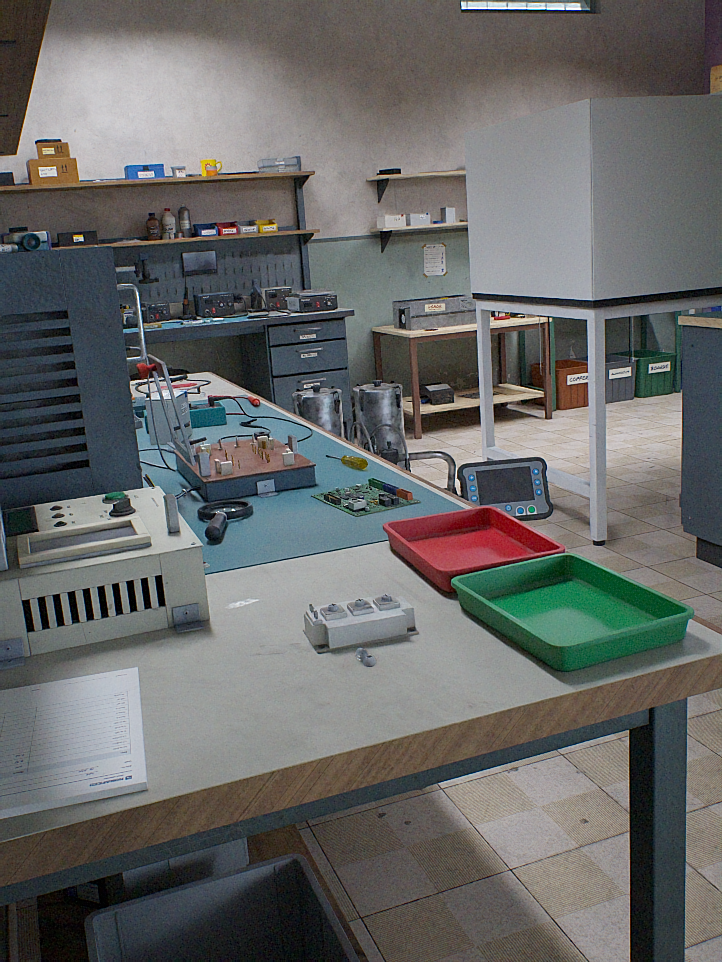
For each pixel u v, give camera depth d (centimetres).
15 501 132.9
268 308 550.5
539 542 113.6
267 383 521.5
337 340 522.7
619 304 338.2
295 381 518.8
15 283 127.2
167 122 536.8
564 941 163.2
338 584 110.9
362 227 588.8
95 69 518.5
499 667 87.1
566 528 381.2
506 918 169.7
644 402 623.5
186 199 548.9
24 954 169.7
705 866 179.2
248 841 165.9
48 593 96.7
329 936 121.4
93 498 123.9
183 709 83.7
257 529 133.8
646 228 335.0
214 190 553.3
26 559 97.7
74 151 523.1
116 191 534.8
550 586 104.8
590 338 340.9
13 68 149.5
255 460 159.9
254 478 151.3
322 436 193.1
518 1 615.1
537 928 166.7
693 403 324.0
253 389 553.9
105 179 529.8
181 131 540.4
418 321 564.0
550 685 83.0
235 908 131.6
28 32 126.6
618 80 629.7
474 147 396.4
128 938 126.9
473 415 622.9
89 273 130.3
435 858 187.3
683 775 92.2
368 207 587.6
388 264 599.6
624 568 333.4
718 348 308.5
